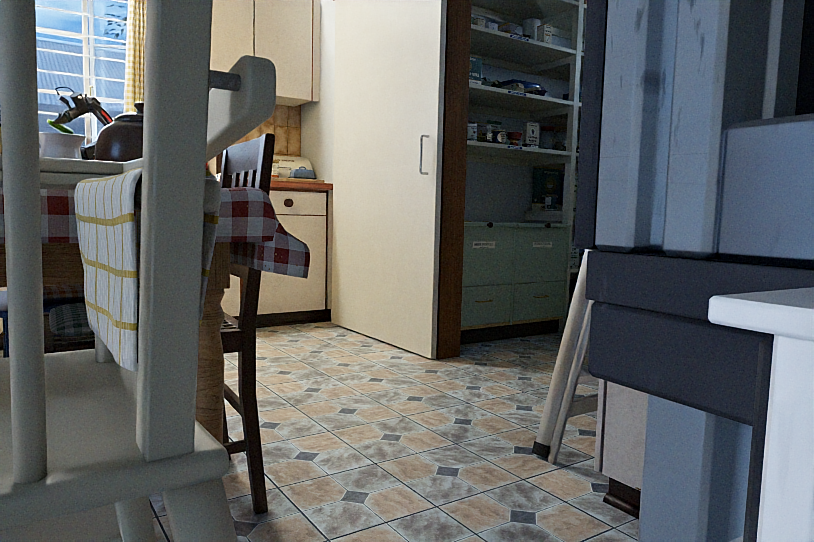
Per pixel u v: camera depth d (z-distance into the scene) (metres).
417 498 1.539
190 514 0.365
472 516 1.454
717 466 0.134
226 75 0.339
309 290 3.820
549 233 3.593
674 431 0.139
